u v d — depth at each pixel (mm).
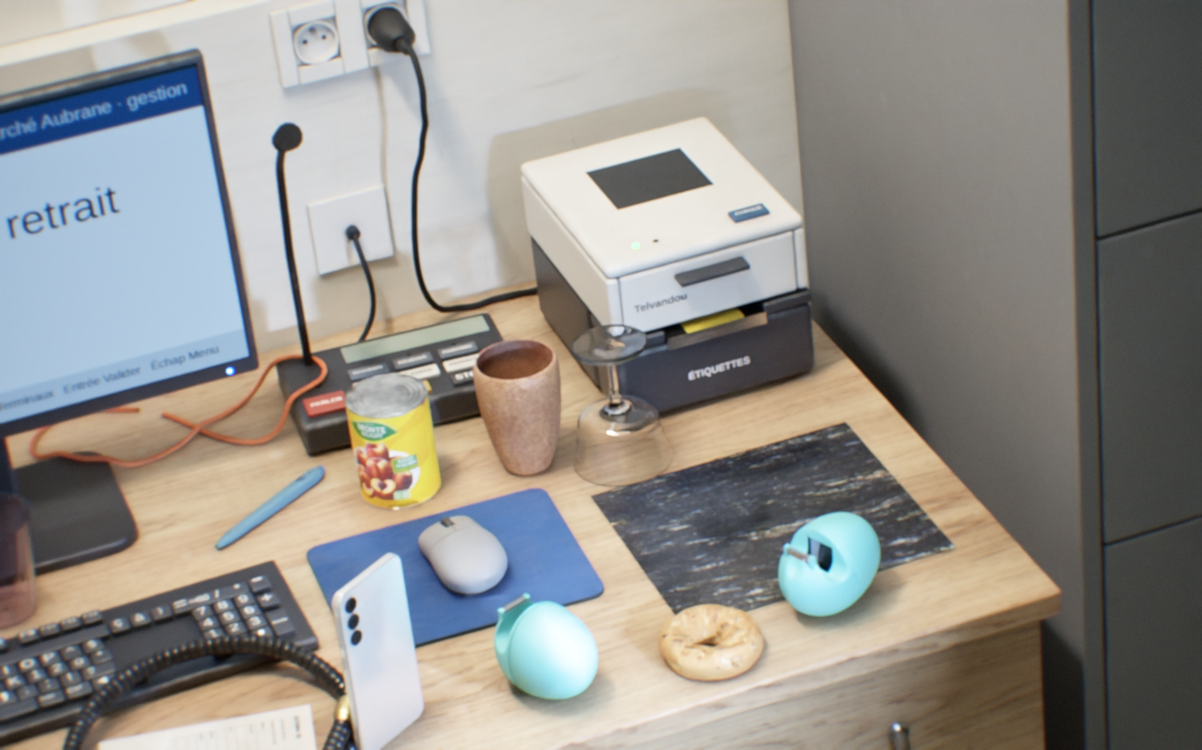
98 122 2794
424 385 2913
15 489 2982
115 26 3011
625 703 2635
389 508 2922
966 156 2881
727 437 2972
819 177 3272
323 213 3145
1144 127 2678
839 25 3100
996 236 2864
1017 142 2762
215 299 2917
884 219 3124
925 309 3083
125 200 2839
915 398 3175
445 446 3008
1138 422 2826
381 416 2873
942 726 2761
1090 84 2638
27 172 2793
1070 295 2741
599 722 2617
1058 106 2660
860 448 2929
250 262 3149
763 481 2898
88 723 2642
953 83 2864
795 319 3008
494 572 2774
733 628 2666
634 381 2976
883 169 3090
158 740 2657
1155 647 2960
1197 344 2808
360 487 2940
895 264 3128
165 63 2794
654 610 2745
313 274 3180
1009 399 2938
